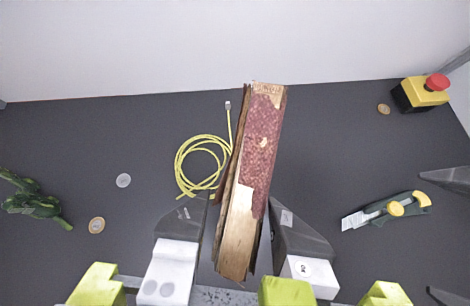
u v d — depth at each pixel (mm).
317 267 104
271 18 324
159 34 333
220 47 370
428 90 429
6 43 324
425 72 499
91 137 434
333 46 392
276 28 343
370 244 363
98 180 399
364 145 438
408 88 447
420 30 374
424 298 334
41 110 457
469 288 340
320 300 102
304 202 390
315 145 436
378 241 366
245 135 143
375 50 412
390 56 433
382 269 349
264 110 141
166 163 415
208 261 348
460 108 463
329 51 404
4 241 355
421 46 413
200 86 472
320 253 107
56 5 277
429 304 331
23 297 324
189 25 323
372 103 481
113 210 378
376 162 424
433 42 406
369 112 471
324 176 410
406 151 435
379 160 426
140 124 448
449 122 464
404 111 461
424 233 372
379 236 369
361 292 335
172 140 435
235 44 366
